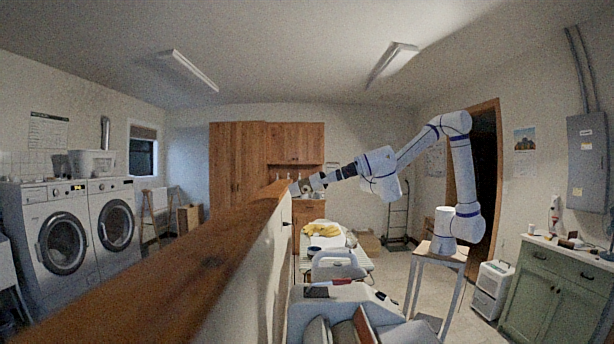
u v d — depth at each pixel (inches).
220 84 108.88
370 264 43.58
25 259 29.36
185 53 71.34
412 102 134.07
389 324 23.38
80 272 47.73
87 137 78.80
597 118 21.42
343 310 23.38
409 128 147.66
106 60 61.99
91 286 51.23
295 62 86.33
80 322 4.59
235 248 14.90
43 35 31.13
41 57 40.43
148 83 94.75
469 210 39.96
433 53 67.67
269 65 88.90
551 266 31.60
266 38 66.76
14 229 29.18
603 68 16.40
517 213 57.75
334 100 142.02
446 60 70.80
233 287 14.20
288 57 81.66
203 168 151.22
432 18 47.76
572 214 32.80
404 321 23.34
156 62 74.26
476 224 39.29
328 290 26.24
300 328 23.57
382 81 96.82
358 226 150.65
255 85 113.53
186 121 150.32
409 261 116.92
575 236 29.62
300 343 23.66
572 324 18.12
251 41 68.20
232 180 132.08
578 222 30.04
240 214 25.71
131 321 5.83
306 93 128.56
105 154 71.19
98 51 53.98
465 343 46.34
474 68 71.48
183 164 151.42
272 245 34.42
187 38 61.25
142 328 5.66
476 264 98.51
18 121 37.99
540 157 47.36
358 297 24.20
